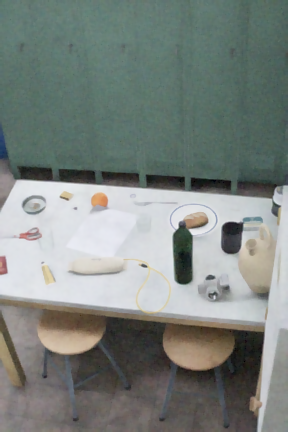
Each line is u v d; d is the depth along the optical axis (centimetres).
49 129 371.8
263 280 219.7
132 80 339.7
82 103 355.1
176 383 289.3
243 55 318.9
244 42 313.3
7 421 273.8
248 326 229.9
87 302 228.9
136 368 295.9
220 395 258.5
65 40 326.5
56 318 260.4
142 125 360.7
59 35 324.6
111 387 288.0
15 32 326.1
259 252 217.8
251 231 255.2
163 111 351.7
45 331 255.4
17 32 326.0
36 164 393.1
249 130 352.4
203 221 255.1
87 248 249.6
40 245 251.5
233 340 251.0
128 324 315.7
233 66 324.5
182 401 281.9
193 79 333.9
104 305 227.8
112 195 273.7
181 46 320.4
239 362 297.3
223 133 356.5
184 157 373.0
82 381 266.6
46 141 378.7
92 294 231.8
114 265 236.4
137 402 281.9
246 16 302.5
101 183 397.3
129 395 284.7
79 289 233.7
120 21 314.3
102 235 254.9
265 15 300.4
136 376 292.5
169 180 400.6
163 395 284.5
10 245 251.8
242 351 302.1
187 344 249.7
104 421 274.5
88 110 358.2
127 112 355.5
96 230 257.2
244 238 252.3
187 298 229.6
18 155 389.8
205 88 336.9
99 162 385.0
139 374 293.3
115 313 235.8
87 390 286.8
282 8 296.2
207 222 256.9
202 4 301.3
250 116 345.5
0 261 243.0
